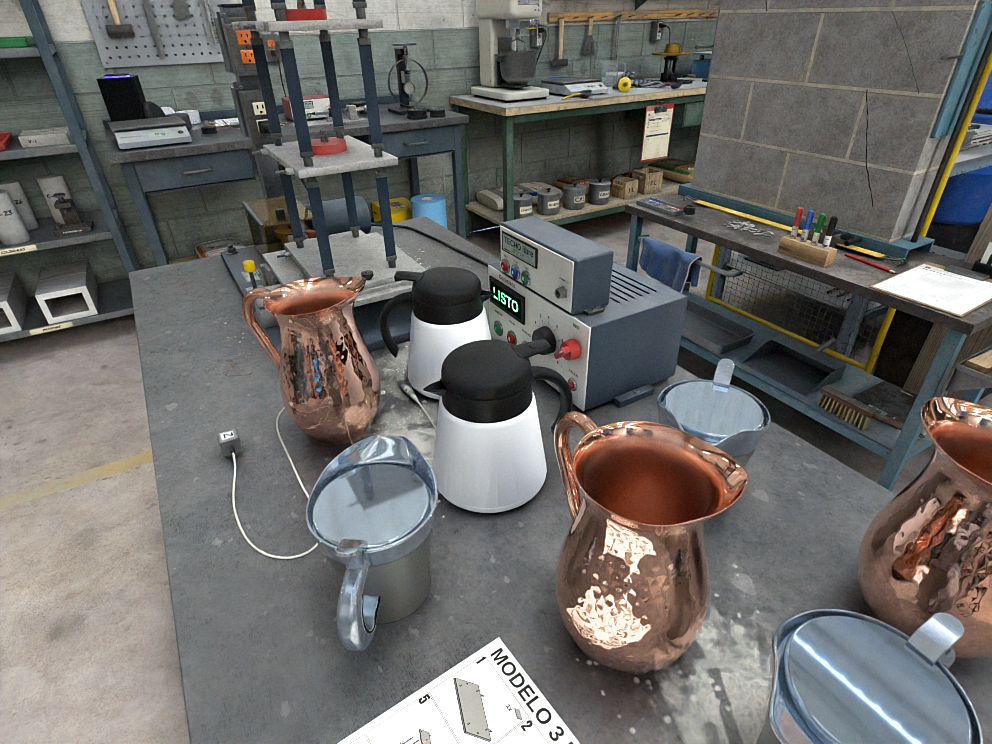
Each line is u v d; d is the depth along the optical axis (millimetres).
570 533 498
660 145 3590
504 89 3213
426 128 2769
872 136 1698
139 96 2492
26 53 2106
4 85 2426
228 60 1404
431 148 2828
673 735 481
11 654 1367
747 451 624
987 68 1567
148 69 2647
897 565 504
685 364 2423
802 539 655
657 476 510
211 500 726
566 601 494
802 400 1895
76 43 2484
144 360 1028
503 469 663
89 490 1840
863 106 1696
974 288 1539
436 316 837
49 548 1640
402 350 1041
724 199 2200
